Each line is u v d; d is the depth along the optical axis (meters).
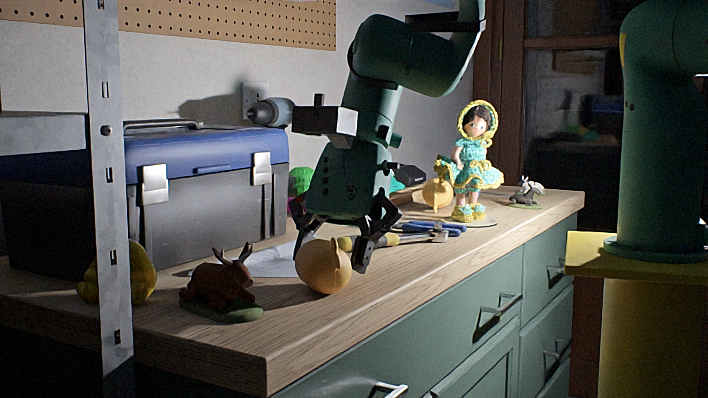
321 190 0.894
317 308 0.782
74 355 0.782
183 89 1.340
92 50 0.604
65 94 1.117
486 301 1.183
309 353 0.698
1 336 0.851
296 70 1.651
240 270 0.738
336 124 0.812
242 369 0.649
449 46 0.863
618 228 0.889
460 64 0.854
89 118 0.607
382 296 0.830
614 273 0.802
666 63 0.818
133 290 0.785
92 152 0.612
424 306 0.962
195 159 0.974
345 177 0.881
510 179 2.605
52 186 0.875
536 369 1.495
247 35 1.455
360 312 0.782
